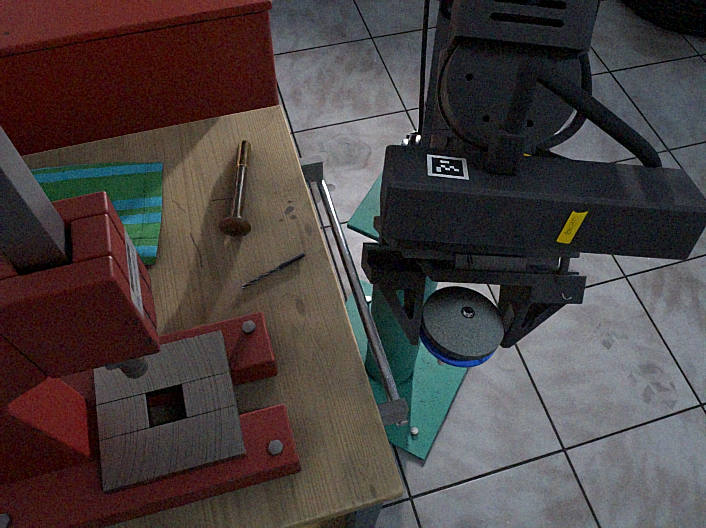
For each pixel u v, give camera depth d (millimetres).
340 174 1889
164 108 995
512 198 217
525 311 339
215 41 915
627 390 1531
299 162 902
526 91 200
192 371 632
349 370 700
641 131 2018
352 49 2206
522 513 1369
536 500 1385
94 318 374
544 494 1392
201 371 632
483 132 258
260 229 802
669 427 1481
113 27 847
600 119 211
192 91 982
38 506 571
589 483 1406
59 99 920
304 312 738
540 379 1543
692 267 1733
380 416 675
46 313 354
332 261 1719
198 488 584
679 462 1435
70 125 967
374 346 796
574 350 1587
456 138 316
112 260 354
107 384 622
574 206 218
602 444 1456
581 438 1463
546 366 1562
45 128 958
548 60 249
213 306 740
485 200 217
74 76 894
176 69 937
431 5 2357
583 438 1463
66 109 939
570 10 237
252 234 798
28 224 317
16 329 359
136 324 394
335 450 651
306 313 738
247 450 604
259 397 680
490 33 241
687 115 2065
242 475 592
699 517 1368
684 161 1951
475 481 1405
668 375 1554
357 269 1706
